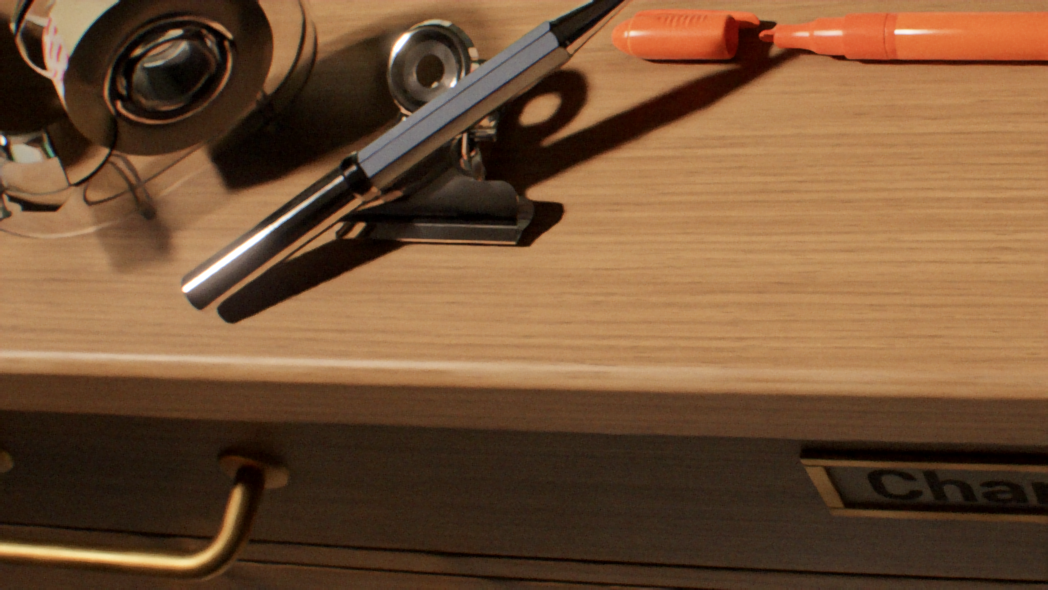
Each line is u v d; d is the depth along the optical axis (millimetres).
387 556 661
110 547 611
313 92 565
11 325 552
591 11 505
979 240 487
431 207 523
